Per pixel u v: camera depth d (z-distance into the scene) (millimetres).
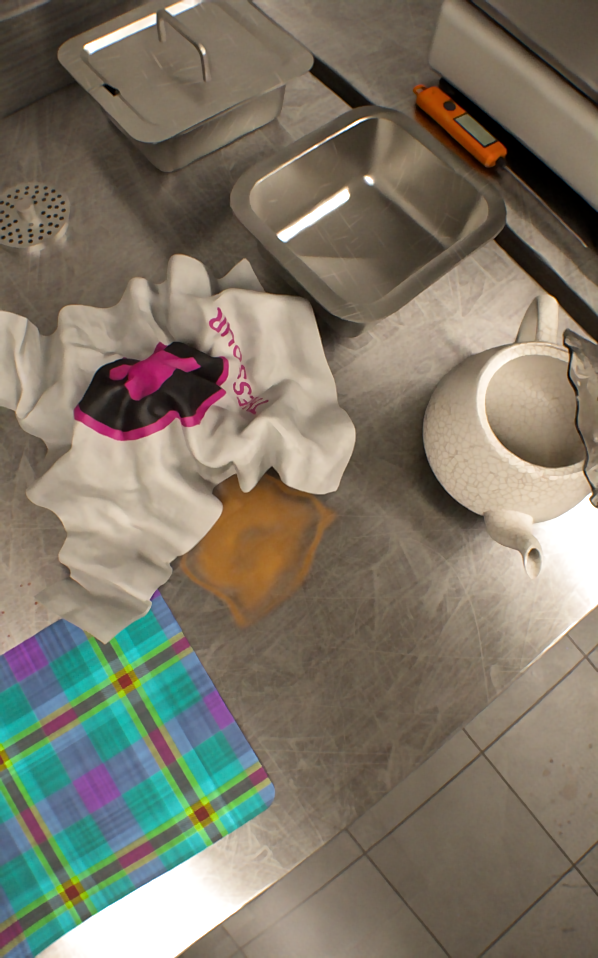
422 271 430
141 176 526
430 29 603
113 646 407
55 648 405
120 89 478
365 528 439
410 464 456
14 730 388
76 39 489
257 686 405
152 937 356
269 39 496
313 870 1112
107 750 387
